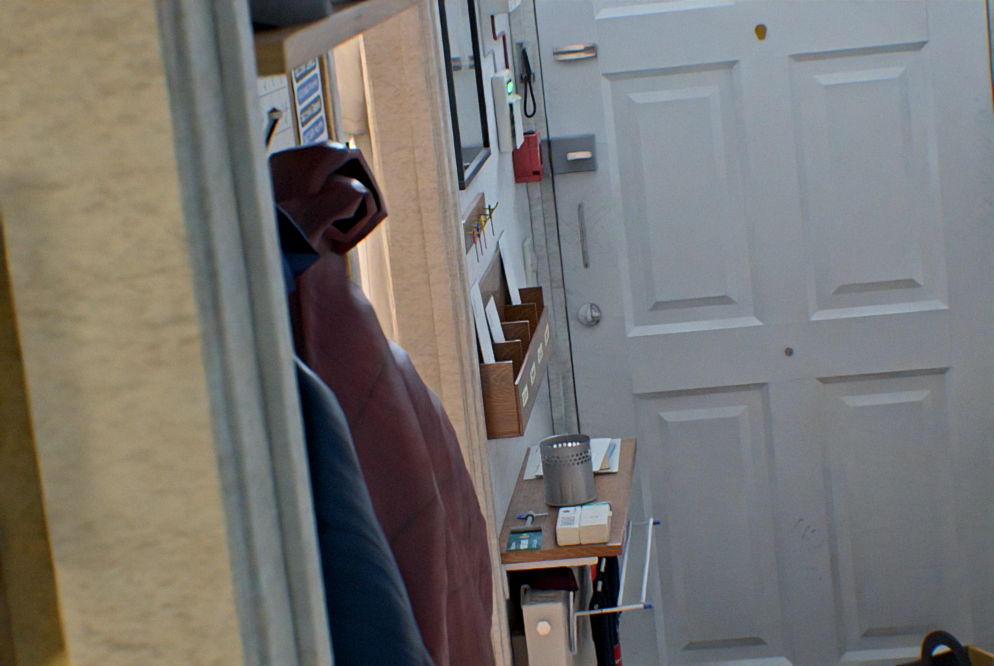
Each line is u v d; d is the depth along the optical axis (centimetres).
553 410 482.2
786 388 478.7
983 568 482.7
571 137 469.3
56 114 102.8
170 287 104.0
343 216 179.5
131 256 103.9
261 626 108.9
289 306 179.1
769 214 471.7
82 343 104.9
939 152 466.3
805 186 470.9
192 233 104.2
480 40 413.3
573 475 385.9
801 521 484.1
